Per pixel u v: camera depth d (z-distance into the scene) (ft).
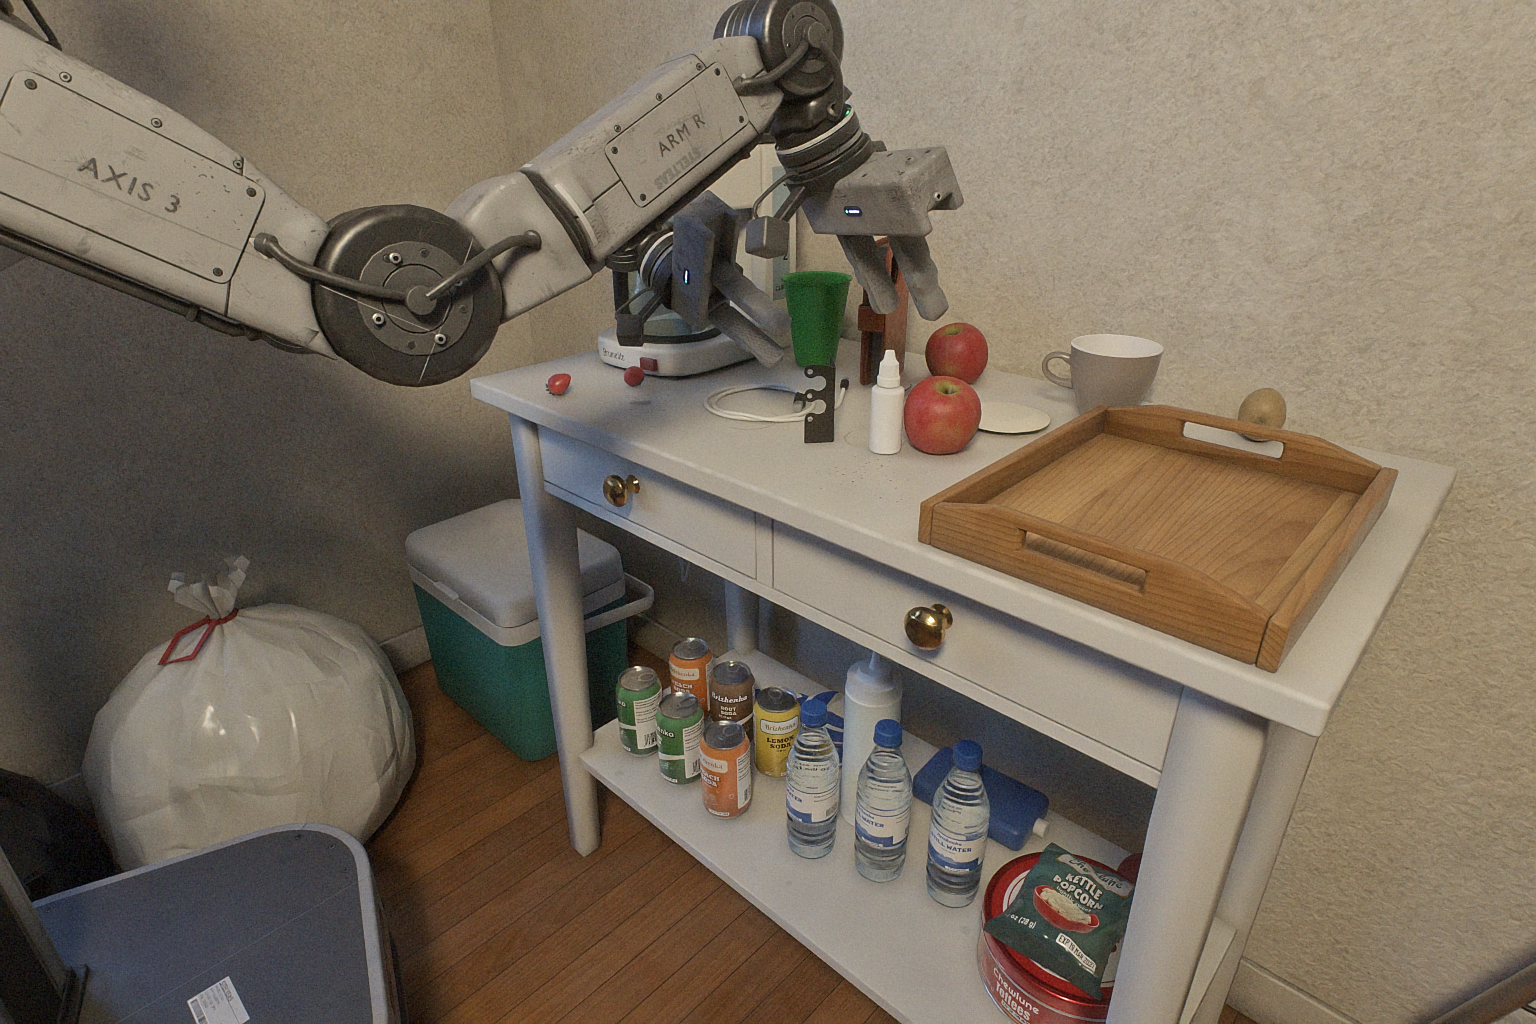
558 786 4.789
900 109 3.345
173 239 1.315
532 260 1.651
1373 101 2.346
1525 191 2.192
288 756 3.868
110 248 1.278
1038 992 2.711
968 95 3.137
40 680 4.297
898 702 3.381
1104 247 2.976
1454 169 2.275
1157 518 2.084
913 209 1.857
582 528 6.127
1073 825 3.638
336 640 4.272
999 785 3.702
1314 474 2.258
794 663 4.933
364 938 2.952
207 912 3.049
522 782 4.820
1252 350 2.757
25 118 1.185
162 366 4.286
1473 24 2.159
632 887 4.164
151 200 1.288
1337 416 2.650
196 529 4.619
